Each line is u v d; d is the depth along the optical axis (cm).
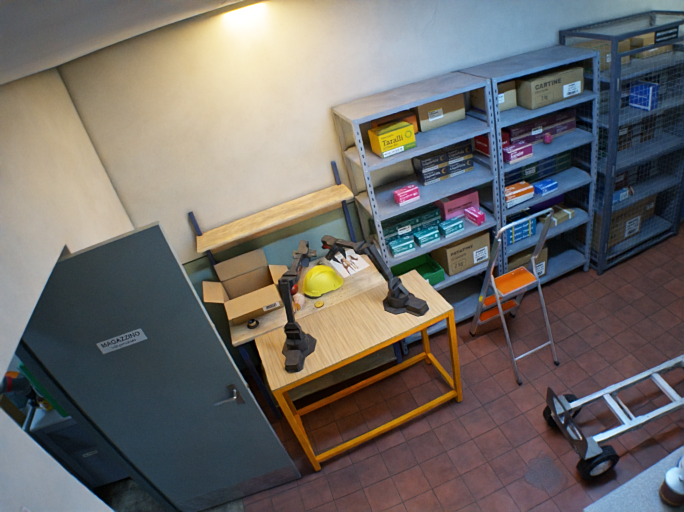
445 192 296.2
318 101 286.4
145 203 281.9
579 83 294.5
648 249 386.7
